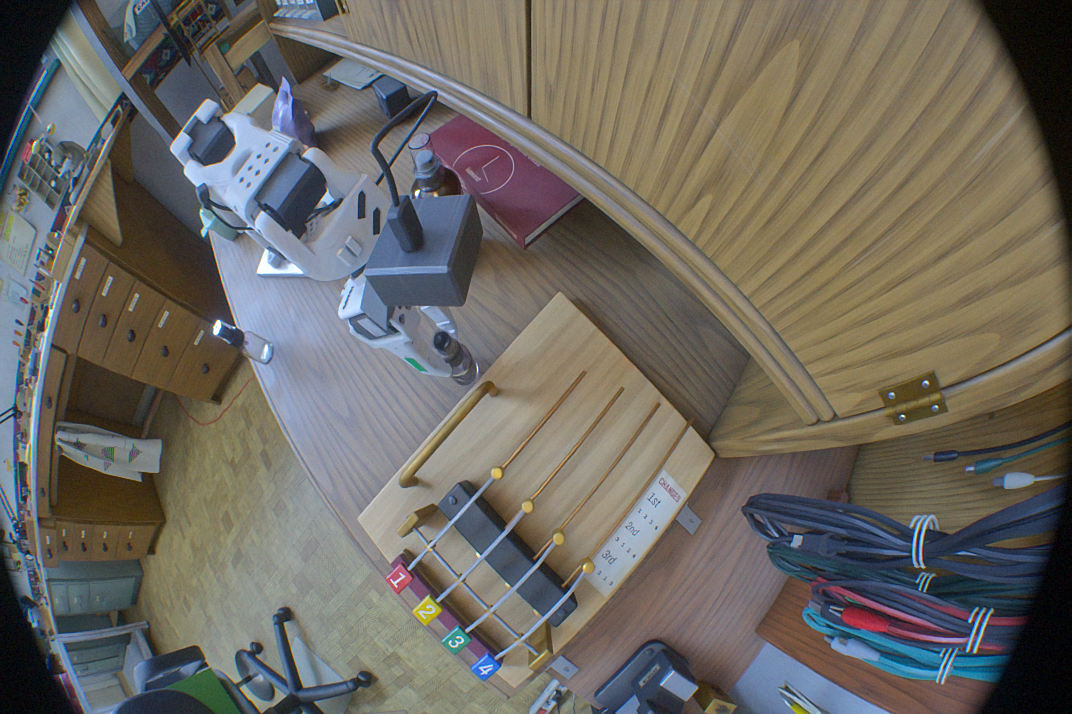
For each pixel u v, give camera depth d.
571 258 0.363
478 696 0.761
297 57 0.448
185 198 0.788
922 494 0.157
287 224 0.142
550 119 0.165
